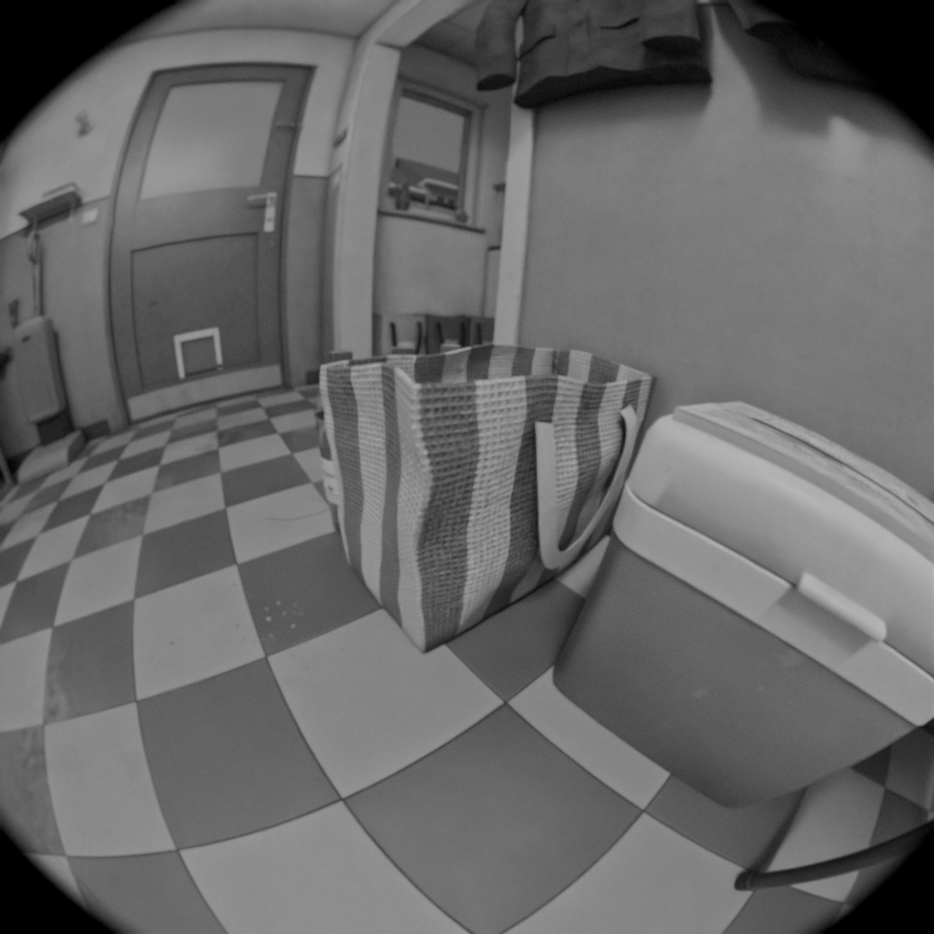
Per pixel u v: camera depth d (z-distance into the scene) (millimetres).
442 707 301
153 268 796
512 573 347
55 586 284
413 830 175
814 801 102
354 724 270
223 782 171
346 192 947
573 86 234
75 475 629
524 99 302
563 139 347
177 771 159
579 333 515
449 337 1677
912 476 163
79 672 192
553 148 371
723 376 360
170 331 1005
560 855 150
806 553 113
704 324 353
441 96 1001
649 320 414
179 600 363
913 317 105
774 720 126
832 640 98
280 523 561
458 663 354
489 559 309
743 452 147
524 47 193
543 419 279
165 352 1033
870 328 167
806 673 111
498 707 305
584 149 336
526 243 513
